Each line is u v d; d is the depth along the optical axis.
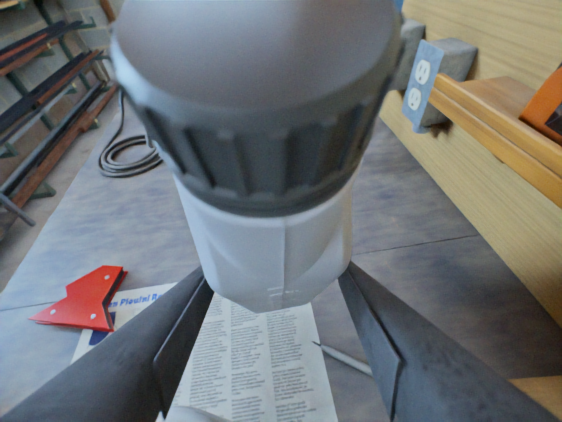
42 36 2.519
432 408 0.054
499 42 0.307
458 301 0.319
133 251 0.419
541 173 0.198
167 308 0.087
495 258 0.353
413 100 0.405
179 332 0.081
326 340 0.303
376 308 0.087
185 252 0.408
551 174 0.191
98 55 3.147
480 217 0.375
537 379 0.257
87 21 3.271
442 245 0.375
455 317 0.307
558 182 0.188
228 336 0.316
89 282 0.366
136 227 0.455
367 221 0.417
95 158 0.623
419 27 0.424
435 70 0.350
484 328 0.296
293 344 0.303
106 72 3.697
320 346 0.295
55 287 0.386
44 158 2.274
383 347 0.074
